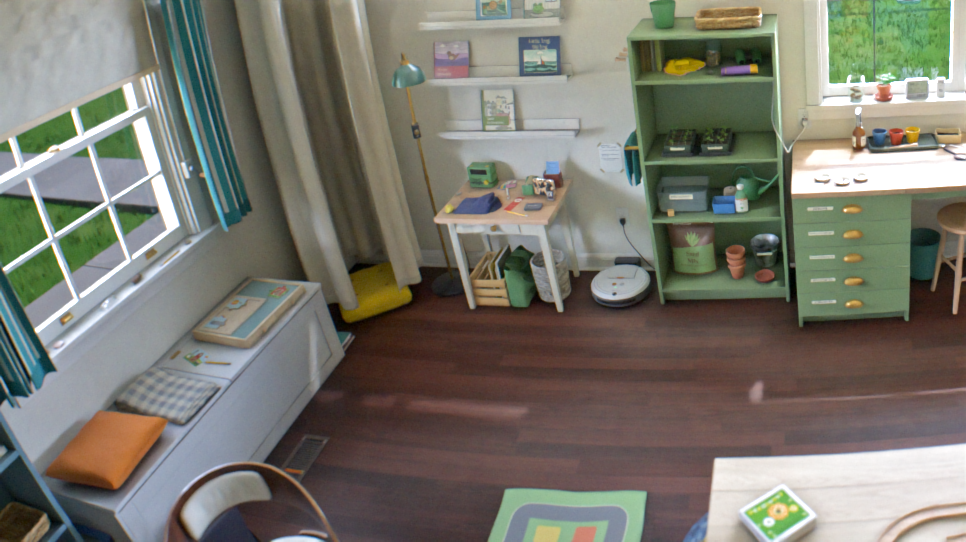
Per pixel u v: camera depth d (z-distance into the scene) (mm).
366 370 2974
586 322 3510
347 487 2285
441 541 2129
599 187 3871
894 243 3417
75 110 2030
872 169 3516
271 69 2924
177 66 2418
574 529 2265
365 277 3555
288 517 2079
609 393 3010
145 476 1675
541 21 3494
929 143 3795
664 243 3823
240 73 3001
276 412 2474
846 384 3117
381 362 3046
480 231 3419
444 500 2316
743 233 3998
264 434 2365
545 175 3695
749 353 3326
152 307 2256
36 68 1775
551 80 3580
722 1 3648
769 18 3594
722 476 1981
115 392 1963
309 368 2766
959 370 3190
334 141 3508
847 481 1971
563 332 3417
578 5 3594
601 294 3629
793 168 3535
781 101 3815
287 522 2056
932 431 2819
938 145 3732
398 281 3445
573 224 3921
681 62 3502
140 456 1709
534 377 3073
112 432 1708
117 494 1563
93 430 1687
